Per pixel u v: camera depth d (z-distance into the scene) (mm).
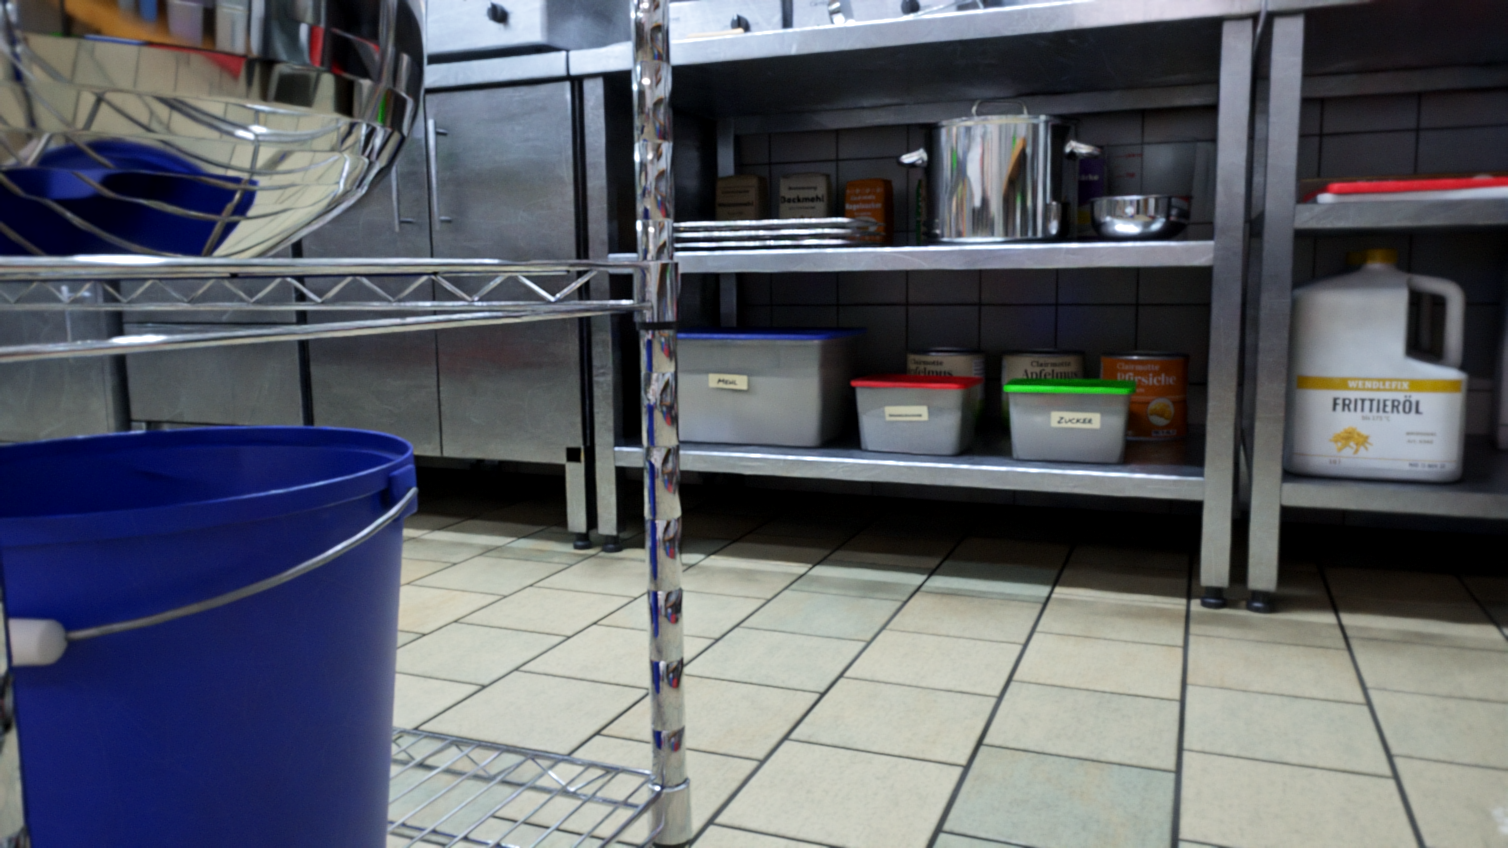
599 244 2005
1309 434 1662
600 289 2016
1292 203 1581
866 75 2000
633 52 723
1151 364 2024
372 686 594
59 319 2518
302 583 533
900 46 1743
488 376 2131
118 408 2503
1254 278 2141
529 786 790
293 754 544
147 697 495
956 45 1742
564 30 2026
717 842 1023
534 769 1179
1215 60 1902
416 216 2147
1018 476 1777
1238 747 1208
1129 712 1306
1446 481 1602
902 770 1164
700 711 1328
